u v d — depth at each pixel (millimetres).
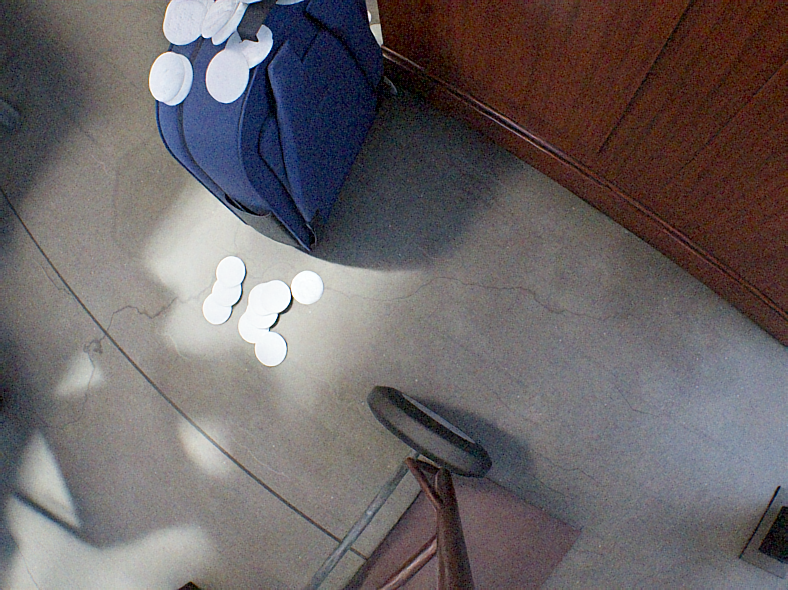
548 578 702
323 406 785
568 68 621
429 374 803
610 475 754
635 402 789
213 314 819
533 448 769
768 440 760
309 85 578
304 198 650
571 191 887
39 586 629
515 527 724
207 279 840
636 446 767
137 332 810
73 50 998
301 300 829
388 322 825
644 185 743
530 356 812
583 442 771
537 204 884
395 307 832
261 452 760
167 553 693
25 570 636
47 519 685
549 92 692
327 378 798
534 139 829
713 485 741
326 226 870
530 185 894
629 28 494
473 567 704
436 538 419
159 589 668
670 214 760
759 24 377
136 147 914
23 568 636
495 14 614
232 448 759
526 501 738
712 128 541
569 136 766
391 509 739
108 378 783
